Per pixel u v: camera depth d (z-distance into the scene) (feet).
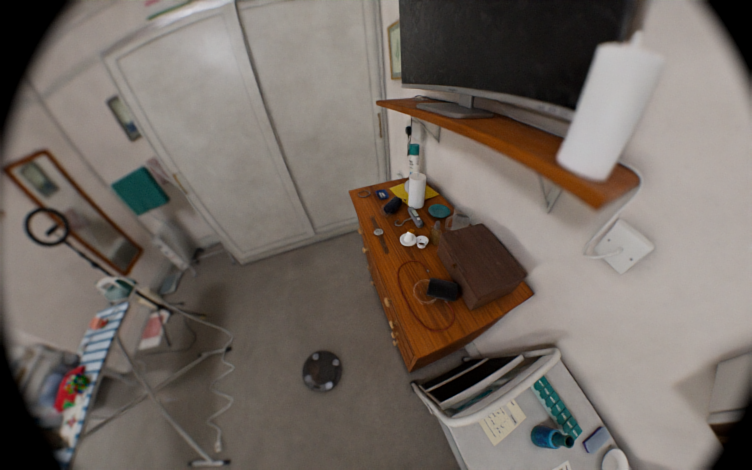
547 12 0.478
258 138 3.595
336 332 4.156
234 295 4.888
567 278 1.335
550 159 0.677
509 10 0.622
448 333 1.510
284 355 3.730
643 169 0.625
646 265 0.702
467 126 1.051
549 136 0.992
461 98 1.475
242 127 3.287
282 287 5.097
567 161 0.608
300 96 3.418
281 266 5.666
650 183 0.607
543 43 0.585
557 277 1.440
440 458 2.250
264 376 3.349
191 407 2.577
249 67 2.562
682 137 0.386
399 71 2.891
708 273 0.362
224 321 4.263
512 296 1.689
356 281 5.174
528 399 1.229
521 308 1.987
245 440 2.344
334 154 4.663
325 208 5.708
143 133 2.265
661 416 0.477
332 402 3.059
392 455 2.351
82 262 2.297
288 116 3.612
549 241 1.459
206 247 6.540
